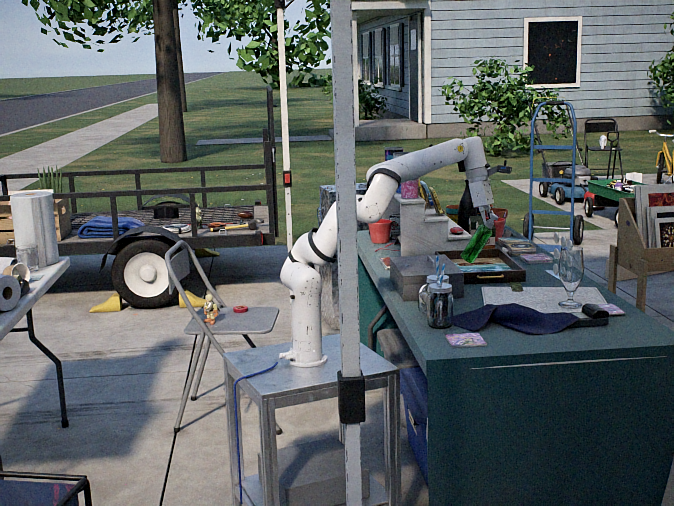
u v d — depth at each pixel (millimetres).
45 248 3533
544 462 2480
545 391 2368
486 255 3410
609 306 2695
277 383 2530
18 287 2932
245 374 2611
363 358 2721
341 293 1337
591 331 2495
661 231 4016
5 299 2879
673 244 4018
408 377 3385
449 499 2488
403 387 3266
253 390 2518
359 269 4108
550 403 2386
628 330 2494
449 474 2445
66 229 5791
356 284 1335
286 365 2679
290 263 2707
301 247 2687
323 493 2675
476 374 2328
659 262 3860
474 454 2429
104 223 5735
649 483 2537
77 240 5625
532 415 2396
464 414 2367
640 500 2568
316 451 2862
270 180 5562
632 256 3969
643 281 3830
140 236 5541
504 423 2396
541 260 3328
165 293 5474
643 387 2393
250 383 2540
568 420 2416
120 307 5478
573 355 2339
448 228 3669
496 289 2962
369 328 4017
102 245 5551
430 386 2324
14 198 3475
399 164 2666
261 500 2751
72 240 5630
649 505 2573
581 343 2394
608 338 2430
